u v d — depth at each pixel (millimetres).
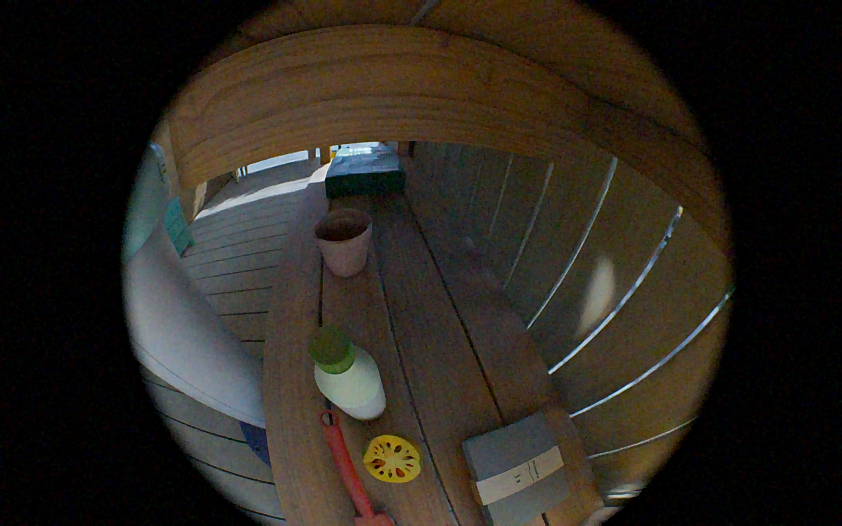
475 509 155
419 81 133
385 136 162
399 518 139
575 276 331
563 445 227
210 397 151
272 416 220
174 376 93
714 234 54
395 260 520
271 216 1309
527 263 463
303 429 223
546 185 378
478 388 321
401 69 121
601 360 263
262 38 50
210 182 1469
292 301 396
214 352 174
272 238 1135
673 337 131
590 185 266
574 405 306
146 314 62
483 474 186
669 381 119
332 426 192
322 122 135
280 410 234
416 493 178
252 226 1205
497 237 566
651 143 103
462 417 282
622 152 147
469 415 285
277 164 2243
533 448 210
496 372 345
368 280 467
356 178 692
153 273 77
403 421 270
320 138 144
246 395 228
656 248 167
